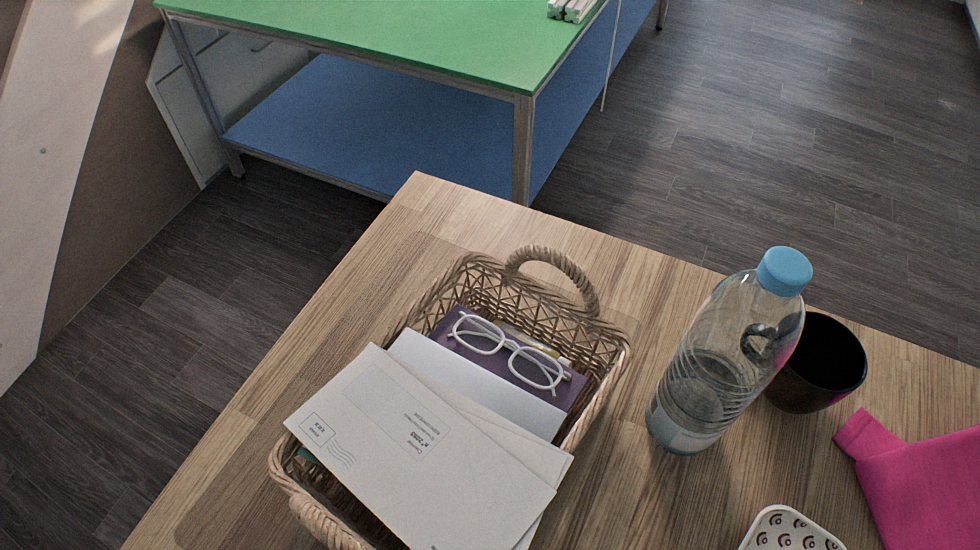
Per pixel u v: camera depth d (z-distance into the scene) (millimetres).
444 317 599
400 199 776
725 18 2908
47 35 1317
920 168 2176
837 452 551
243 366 1614
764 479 536
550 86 2080
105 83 1544
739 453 554
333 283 687
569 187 2072
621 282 688
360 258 711
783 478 536
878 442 549
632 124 2307
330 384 505
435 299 591
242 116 2128
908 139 2296
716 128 2300
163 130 1812
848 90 2515
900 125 2358
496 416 490
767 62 2639
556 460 464
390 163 1813
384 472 455
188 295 1770
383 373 512
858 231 1948
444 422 483
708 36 2777
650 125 2304
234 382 1581
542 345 605
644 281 689
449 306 617
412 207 766
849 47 2776
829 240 1919
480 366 562
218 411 1525
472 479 452
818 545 484
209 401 1543
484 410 494
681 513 518
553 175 2112
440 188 789
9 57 1261
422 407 491
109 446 1449
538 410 498
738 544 498
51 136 1440
